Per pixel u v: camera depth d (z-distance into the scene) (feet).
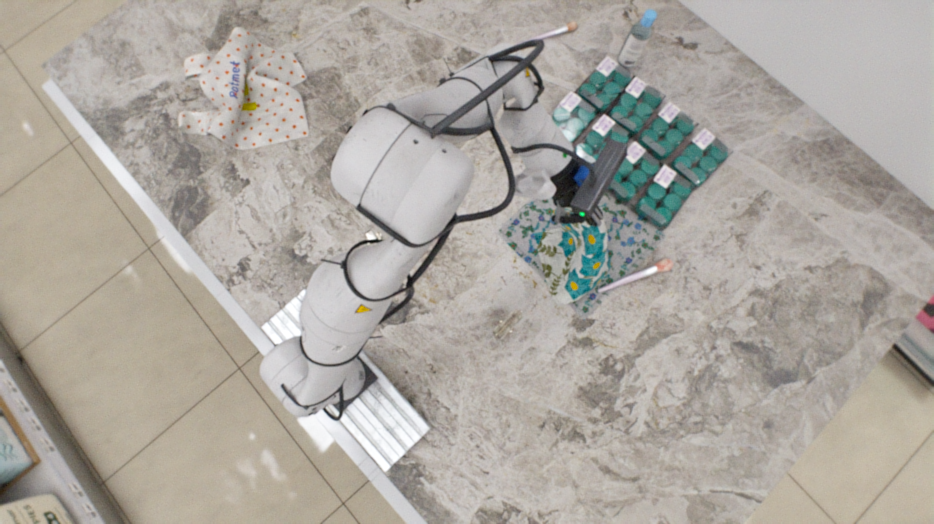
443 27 4.113
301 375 2.277
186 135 3.927
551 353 3.499
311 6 4.182
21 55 6.928
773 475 3.291
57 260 6.225
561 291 3.559
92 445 5.709
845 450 5.568
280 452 5.666
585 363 3.480
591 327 3.536
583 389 3.440
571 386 3.446
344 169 1.317
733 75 3.974
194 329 6.000
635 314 3.551
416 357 3.507
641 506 3.263
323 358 1.961
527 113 2.234
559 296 3.559
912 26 2.978
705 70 3.988
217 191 3.814
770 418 3.375
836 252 3.631
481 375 3.472
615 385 3.443
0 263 6.229
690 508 3.255
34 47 6.953
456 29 4.107
